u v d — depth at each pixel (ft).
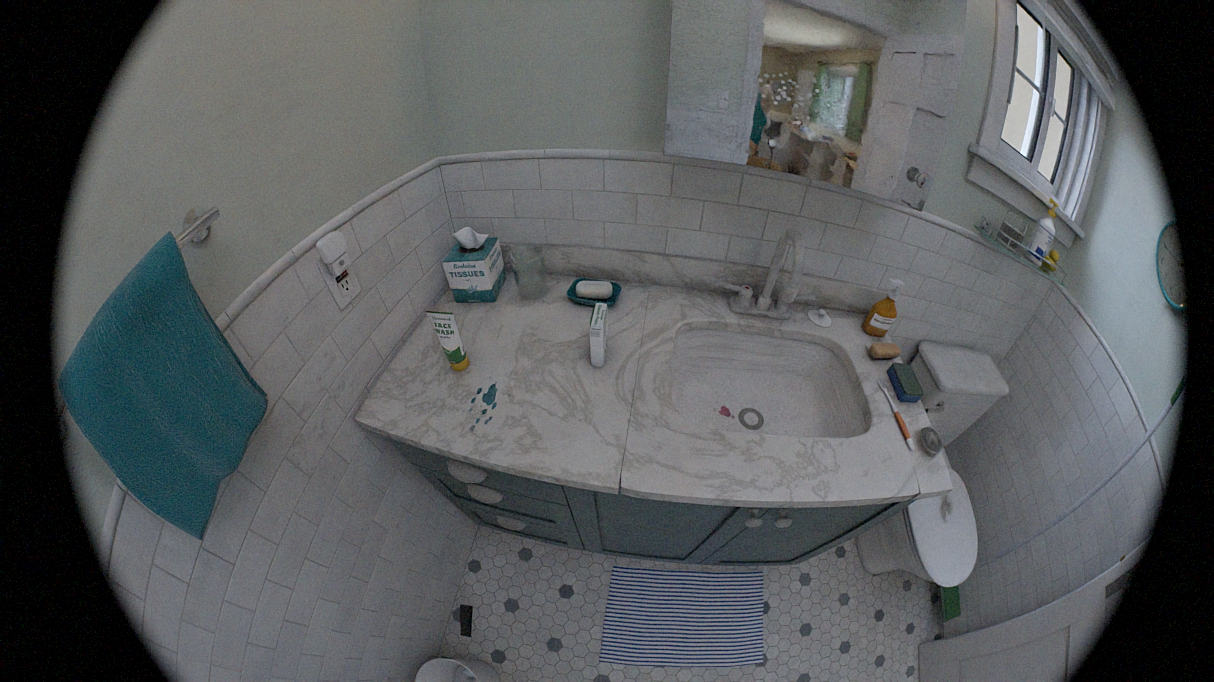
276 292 1.151
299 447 1.321
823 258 2.441
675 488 1.553
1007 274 1.932
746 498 1.497
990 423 2.668
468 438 1.719
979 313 2.329
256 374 1.047
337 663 1.069
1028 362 2.111
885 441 1.672
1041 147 1.059
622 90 1.871
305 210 1.243
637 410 1.901
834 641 2.470
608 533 2.656
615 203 2.458
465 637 2.645
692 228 2.500
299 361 1.348
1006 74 0.806
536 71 1.822
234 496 0.802
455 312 2.525
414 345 2.240
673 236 2.574
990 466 2.477
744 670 2.418
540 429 1.791
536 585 3.256
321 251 1.361
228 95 0.510
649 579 3.348
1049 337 1.763
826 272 2.519
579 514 2.268
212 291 0.750
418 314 2.476
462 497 2.715
